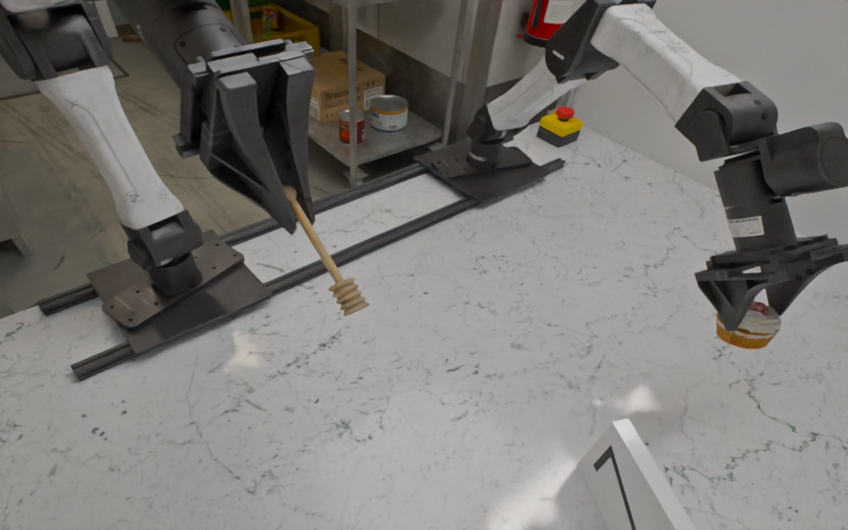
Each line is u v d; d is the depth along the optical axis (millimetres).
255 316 785
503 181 1045
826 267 564
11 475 594
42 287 1717
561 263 916
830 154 489
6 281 1726
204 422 656
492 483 623
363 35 2462
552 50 736
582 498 617
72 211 2003
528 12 1937
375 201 1012
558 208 1034
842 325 851
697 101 571
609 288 878
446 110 2129
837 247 553
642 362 769
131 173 624
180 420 656
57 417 649
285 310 798
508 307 832
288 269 862
